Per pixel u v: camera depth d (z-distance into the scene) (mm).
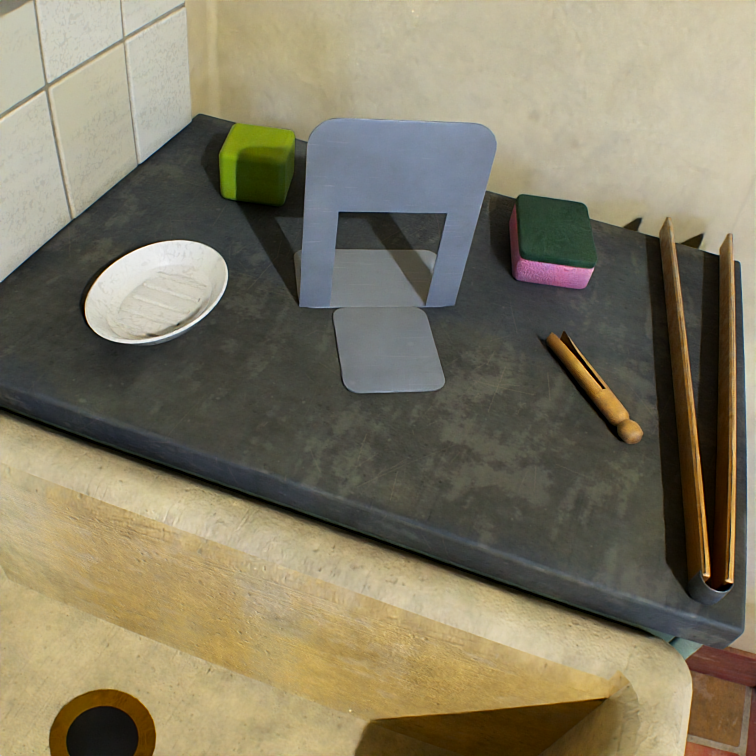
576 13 612
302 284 550
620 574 435
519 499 465
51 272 565
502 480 474
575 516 461
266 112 780
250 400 497
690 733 1211
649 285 642
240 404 494
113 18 559
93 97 575
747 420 865
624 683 406
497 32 646
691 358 580
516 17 631
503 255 648
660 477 491
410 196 503
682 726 396
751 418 861
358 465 469
